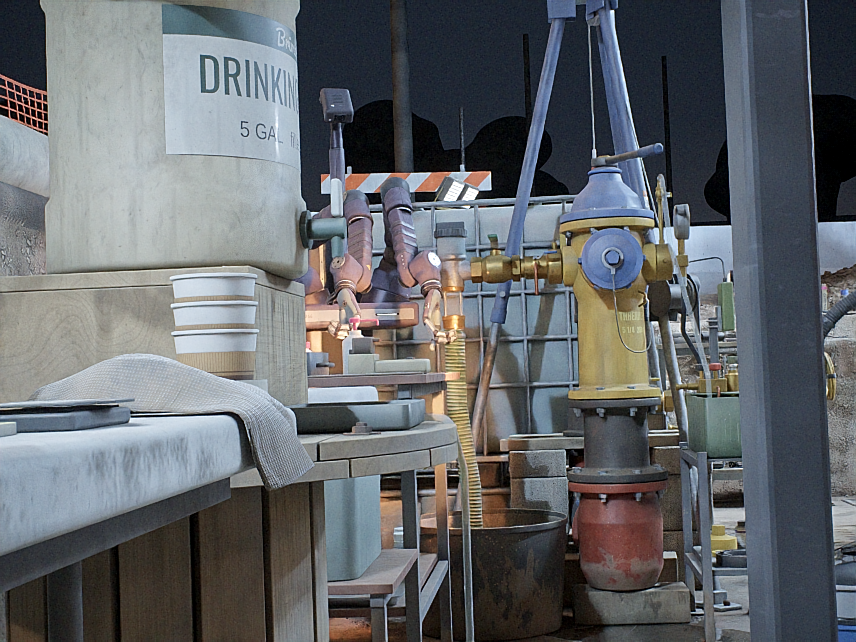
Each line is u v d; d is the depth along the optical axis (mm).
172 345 1395
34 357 1410
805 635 654
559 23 4538
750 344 668
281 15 1520
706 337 4147
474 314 4927
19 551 641
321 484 1554
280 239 1481
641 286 3765
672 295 4068
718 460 3404
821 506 658
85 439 629
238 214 1437
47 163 4521
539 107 4534
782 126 665
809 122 667
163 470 728
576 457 4436
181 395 930
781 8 668
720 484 7016
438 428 1465
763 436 659
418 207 4939
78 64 1445
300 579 1464
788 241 663
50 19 1493
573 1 4528
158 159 1415
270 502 1424
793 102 666
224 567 1386
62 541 698
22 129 4381
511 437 4596
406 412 1432
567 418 4879
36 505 547
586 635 3593
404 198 3933
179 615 1364
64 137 1462
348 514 2243
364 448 1306
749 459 677
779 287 661
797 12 668
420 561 3301
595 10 4456
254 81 1468
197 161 1423
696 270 12933
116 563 1372
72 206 1439
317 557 1509
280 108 1505
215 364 1274
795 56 667
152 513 857
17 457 539
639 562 3682
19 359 1411
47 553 677
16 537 527
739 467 6618
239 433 909
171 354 1395
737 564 3426
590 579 3753
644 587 3712
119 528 790
